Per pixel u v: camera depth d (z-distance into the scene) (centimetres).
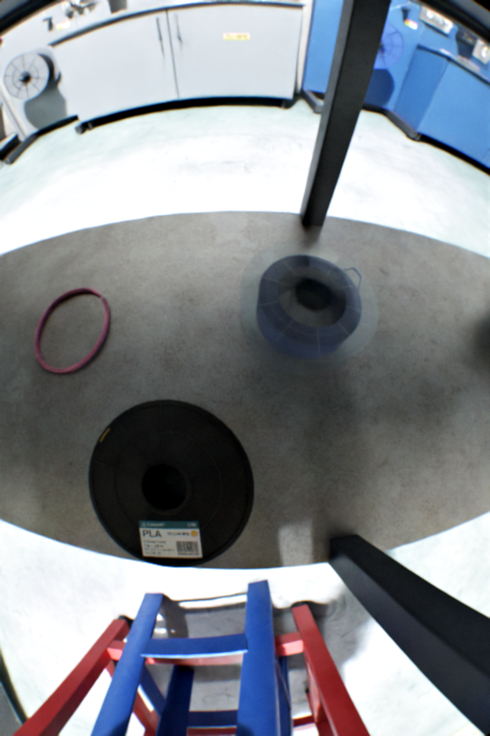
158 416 27.9
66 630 36.4
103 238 44.2
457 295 40.7
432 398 34.7
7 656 27.0
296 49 61.6
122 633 34.0
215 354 36.8
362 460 32.4
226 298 39.4
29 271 42.8
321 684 16.9
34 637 33.4
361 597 17.9
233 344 37.2
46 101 86.3
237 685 33.4
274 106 106.0
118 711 10.3
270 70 77.2
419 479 31.2
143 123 100.2
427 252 43.7
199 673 34.8
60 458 32.4
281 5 34.2
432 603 10.5
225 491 25.6
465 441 32.4
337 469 32.2
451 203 80.8
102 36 41.6
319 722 18.7
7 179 95.9
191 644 25.9
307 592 42.6
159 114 104.2
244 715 11.4
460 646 5.1
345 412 34.4
